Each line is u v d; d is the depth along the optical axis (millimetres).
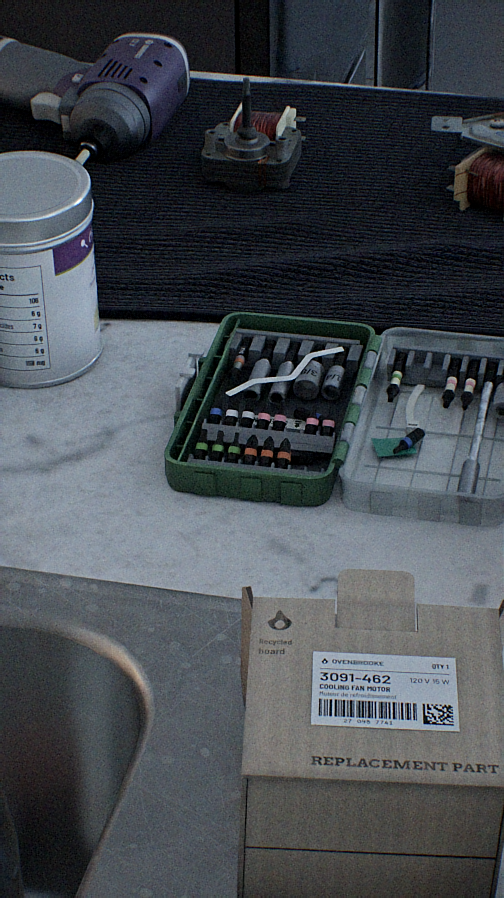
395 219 1348
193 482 1084
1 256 1126
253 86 1530
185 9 2581
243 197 1378
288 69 2724
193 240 1322
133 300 1258
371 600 872
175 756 915
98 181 1400
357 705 816
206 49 2607
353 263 1285
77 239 1140
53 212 1115
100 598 1012
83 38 2638
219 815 883
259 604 869
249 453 1089
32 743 1046
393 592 875
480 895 819
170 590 1016
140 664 969
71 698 1019
